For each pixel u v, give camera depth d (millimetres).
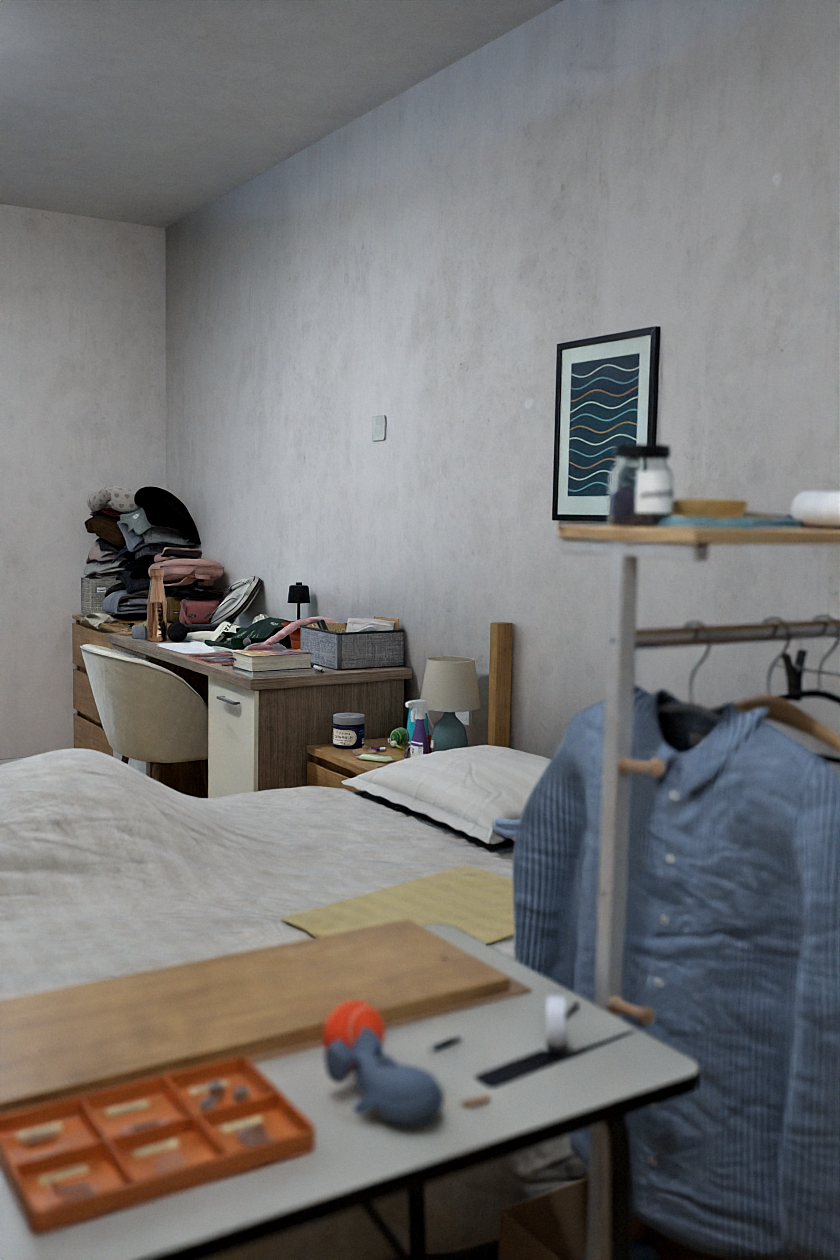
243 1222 940
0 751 5755
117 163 4842
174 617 5458
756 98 2673
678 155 2888
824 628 1565
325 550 4579
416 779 3042
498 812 2764
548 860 1711
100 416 5864
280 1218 953
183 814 2502
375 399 4203
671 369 2937
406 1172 1017
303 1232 1603
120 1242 912
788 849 1320
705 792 1413
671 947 1456
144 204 5488
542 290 3365
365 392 4263
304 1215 965
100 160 4804
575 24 3198
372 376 4215
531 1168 1811
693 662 2911
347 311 4355
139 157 4754
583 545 1424
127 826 2379
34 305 5643
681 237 2890
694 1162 1451
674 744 1531
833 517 1561
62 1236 918
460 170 3693
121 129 4407
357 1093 1153
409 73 3796
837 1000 1253
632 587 1373
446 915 2127
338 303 4412
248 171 4925
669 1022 1457
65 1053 1180
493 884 2306
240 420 5233
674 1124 1462
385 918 2099
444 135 3763
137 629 4783
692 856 1431
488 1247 1977
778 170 2628
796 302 2600
